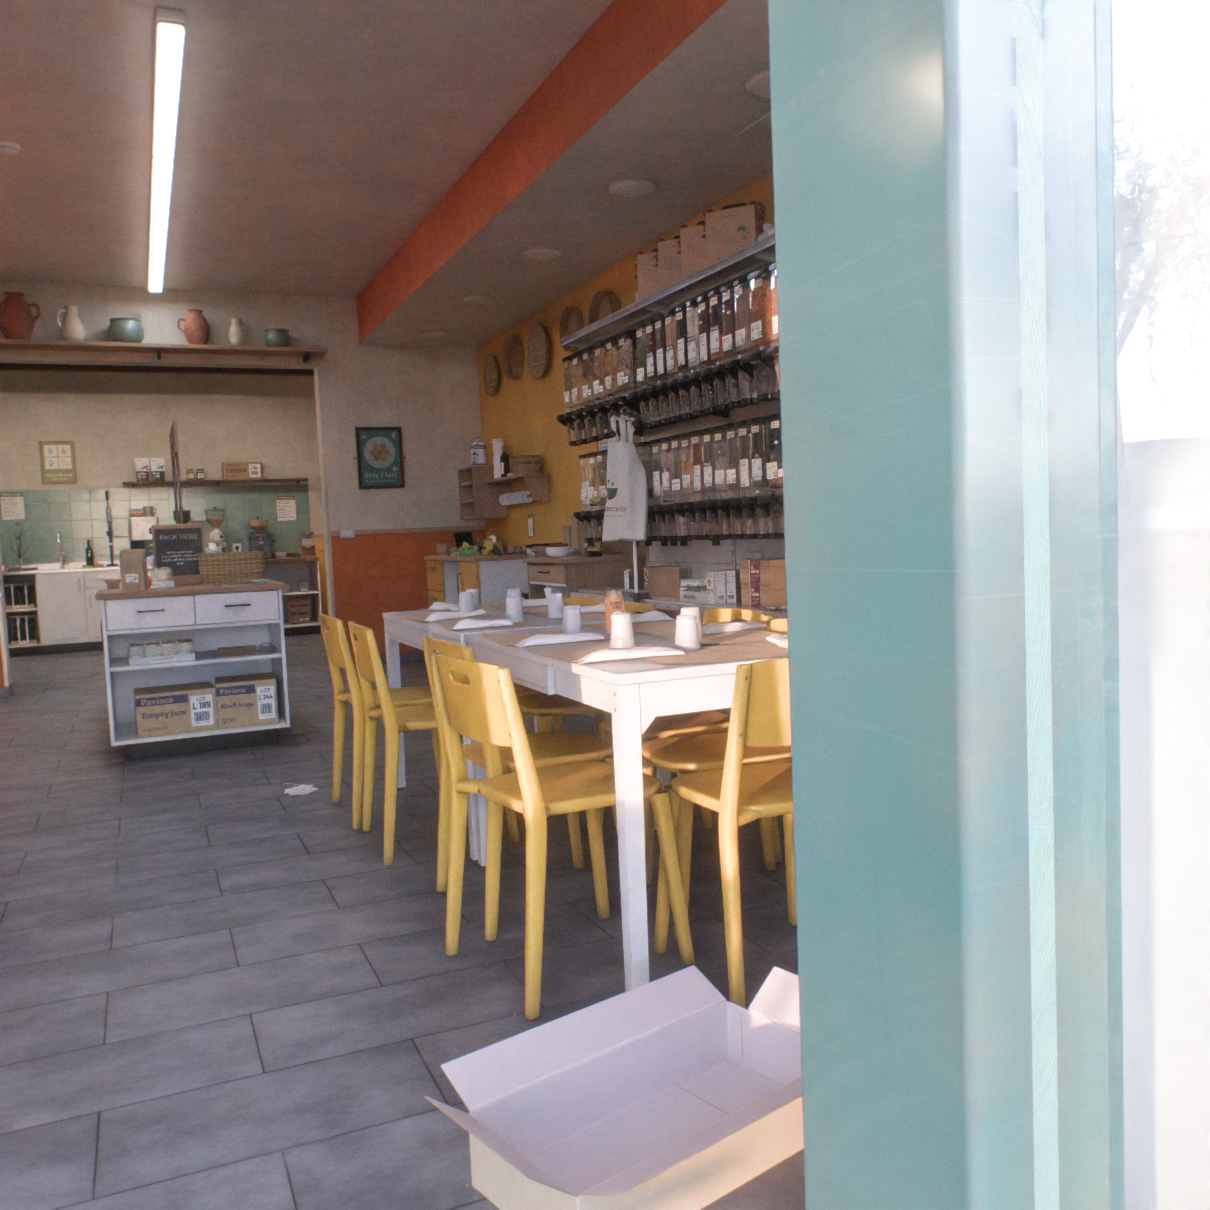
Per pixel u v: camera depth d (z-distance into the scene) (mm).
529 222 5636
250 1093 2076
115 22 4083
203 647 5985
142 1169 1838
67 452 11624
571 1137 1875
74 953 2837
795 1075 1990
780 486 4275
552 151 4735
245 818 4158
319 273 8048
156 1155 1878
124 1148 1904
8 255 7208
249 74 4585
